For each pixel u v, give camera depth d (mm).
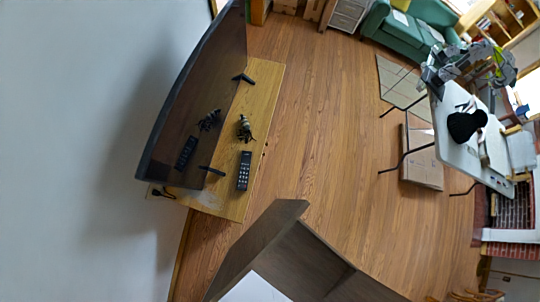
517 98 885
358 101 1543
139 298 631
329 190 1328
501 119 1068
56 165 242
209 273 1152
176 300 1076
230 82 703
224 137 830
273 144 1413
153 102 553
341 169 1372
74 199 300
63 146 254
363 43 1779
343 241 1226
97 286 366
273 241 435
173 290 1085
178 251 1107
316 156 1395
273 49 1675
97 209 384
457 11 1131
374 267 1162
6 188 125
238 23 555
